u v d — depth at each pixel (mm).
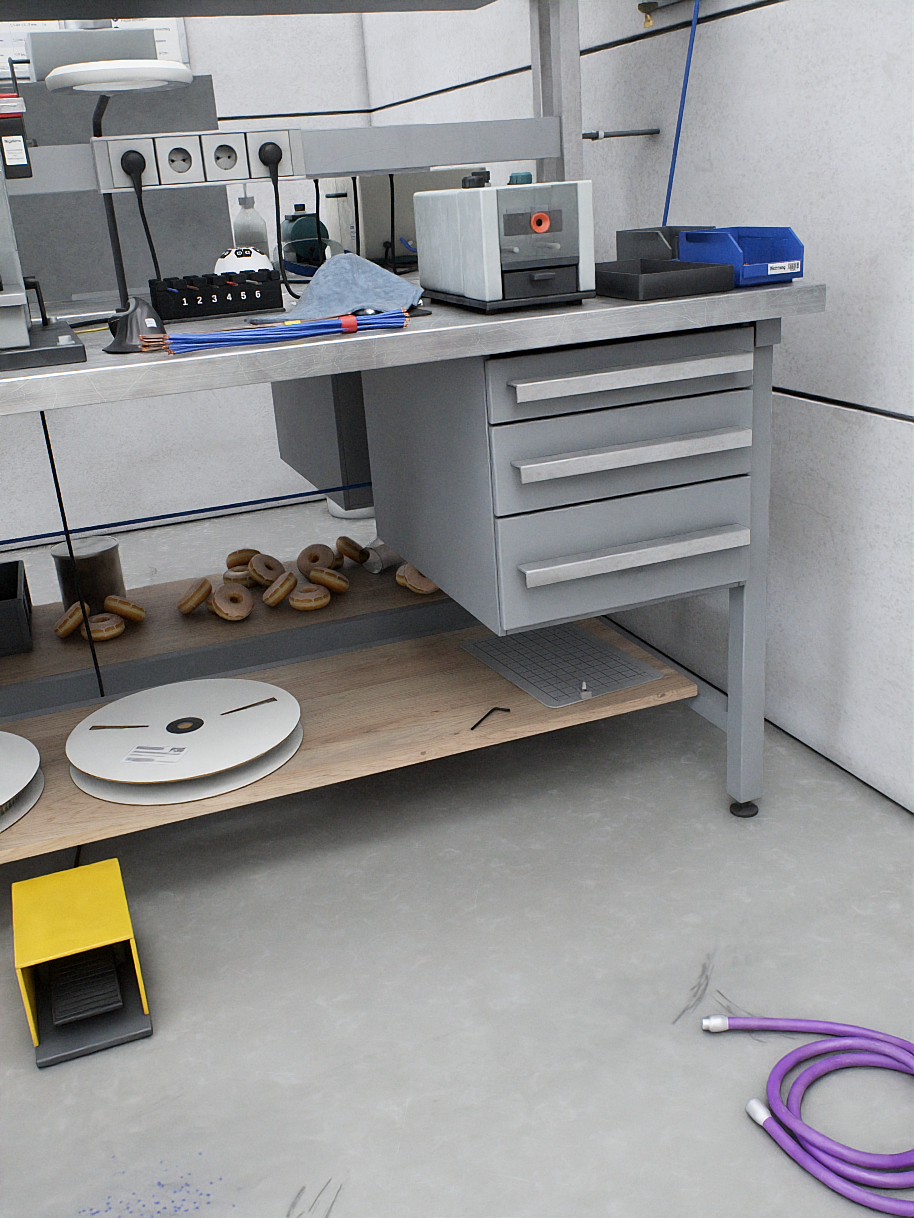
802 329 1975
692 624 2507
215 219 2430
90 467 3879
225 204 2428
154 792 1784
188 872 1939
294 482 4148
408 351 1445
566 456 1598
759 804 2014
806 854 1860
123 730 1910
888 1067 1409
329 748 1889
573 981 1608
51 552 2545
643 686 2029
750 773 1949
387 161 2062
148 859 1986
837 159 1818
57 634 2445
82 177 1894
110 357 1408
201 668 2347
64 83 1476
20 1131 1418
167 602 2637
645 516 1695
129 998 1616
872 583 1928
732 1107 1374
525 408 1574
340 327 1441
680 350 1634
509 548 1630
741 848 1889
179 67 1513
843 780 2071
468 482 1685
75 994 1567
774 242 1705
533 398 1537
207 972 1684
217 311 1764
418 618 2490
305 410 2569
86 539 2632
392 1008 1582
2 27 3408
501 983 1615
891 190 1722
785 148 1929
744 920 1710
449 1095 1424
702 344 1643
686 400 1661
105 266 2380
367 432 2135
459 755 2265
